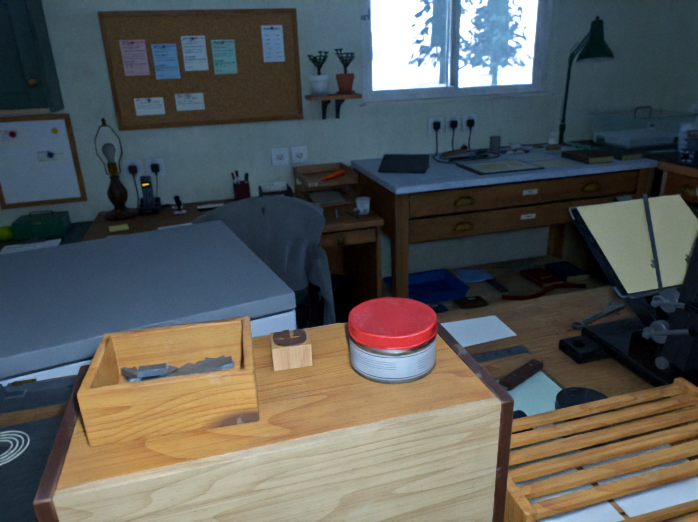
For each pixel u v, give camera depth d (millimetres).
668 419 596
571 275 2930
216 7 2430
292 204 2020
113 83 2400
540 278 2942
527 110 3021
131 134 2509
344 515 409
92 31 2332
